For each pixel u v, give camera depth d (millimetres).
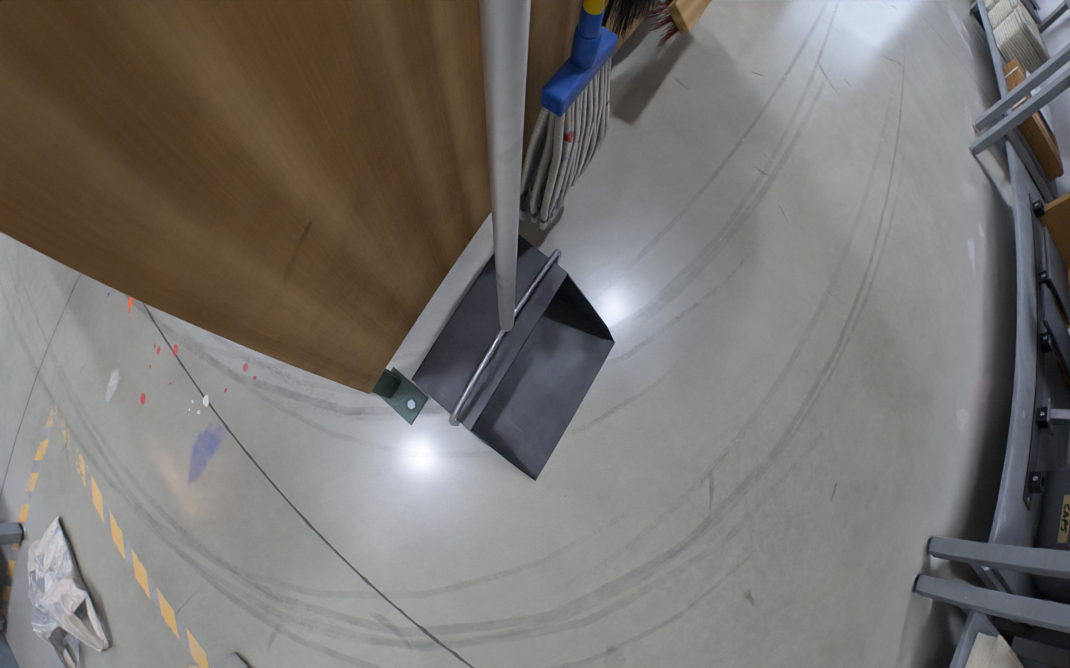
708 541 764
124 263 149
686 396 817
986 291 979
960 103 1202
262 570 686
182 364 748
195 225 188
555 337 817
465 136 453
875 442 830
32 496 616
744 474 794
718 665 712
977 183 1094
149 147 135
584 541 751
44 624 464
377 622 691
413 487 748
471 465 764
